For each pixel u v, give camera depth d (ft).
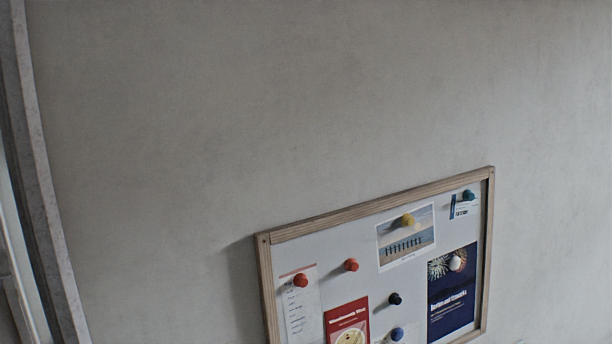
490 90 3.696
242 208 2.926
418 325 3.802
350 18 3.000
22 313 8.665
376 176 3.343
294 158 3.020
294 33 2.848
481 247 3.963
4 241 8.347
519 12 3.690
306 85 2.956
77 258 2.523
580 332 5.239
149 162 2.610
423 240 3.624
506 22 3.641
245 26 2.702
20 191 2.434
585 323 5.250
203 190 2.788
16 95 2.168
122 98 2.473
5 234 8.338
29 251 2.513
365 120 3.207
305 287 3.212
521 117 3.932
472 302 4.062
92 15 2.314
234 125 2.795
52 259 2.397
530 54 3.841
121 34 2.402
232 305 3.028
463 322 4.064
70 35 2.285
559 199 4.434
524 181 4.117
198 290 2.899
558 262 4.656
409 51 3.260
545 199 4.322
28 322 8.816
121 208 2.586
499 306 4.326
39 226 2.346
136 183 2.599
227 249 2.934
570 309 4.991
